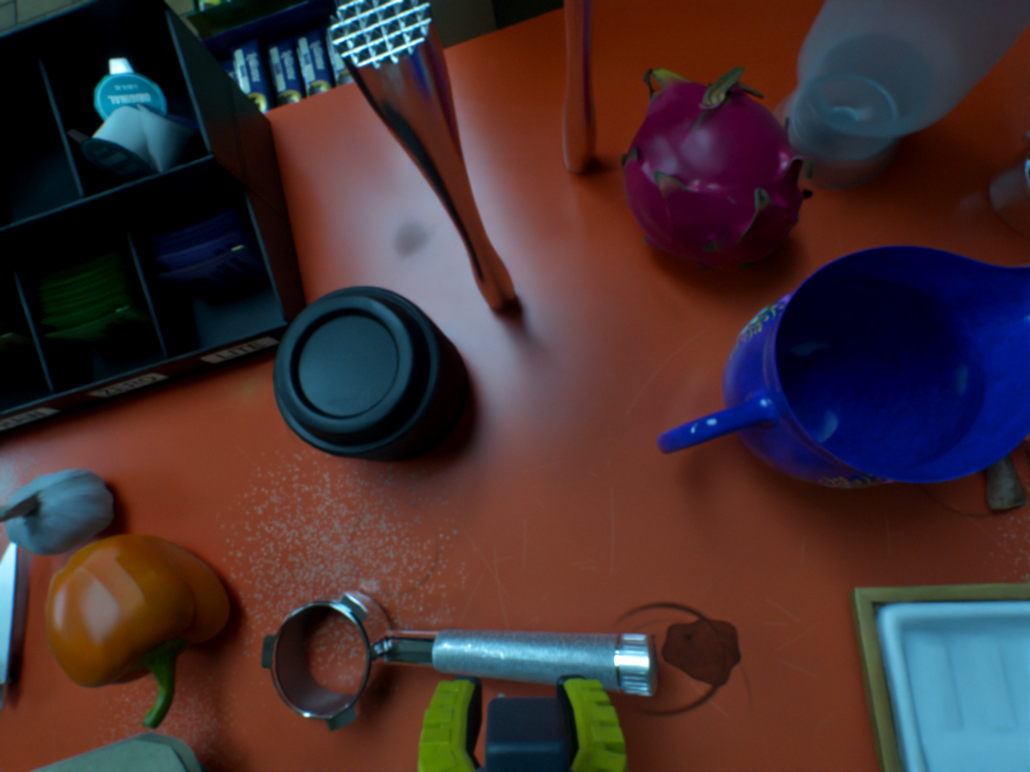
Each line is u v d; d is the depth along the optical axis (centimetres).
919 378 26.9
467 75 39.9
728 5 38.0
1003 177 31.7
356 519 34.2
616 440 33.0
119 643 27.6
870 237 33.3
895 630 24.6
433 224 37.8
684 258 31.6
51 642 27.7
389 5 14.2
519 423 34.0
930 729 25.8
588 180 36.8
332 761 31.5
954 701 25.7
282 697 29.4
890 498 30.2
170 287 36.9
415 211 38.2
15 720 34.6
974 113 34.0
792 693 28.9
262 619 33.7
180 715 33.2
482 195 37.7
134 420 37.9
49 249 34.8
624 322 34.4
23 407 35.4
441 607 32.4
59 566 36.4
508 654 27.8
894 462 26.2
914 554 29.5
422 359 27.8
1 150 36.9
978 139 33.6
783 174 26.8
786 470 25.2
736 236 27.9
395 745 31.2
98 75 34.0
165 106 32.6
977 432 21.1
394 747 31.2
